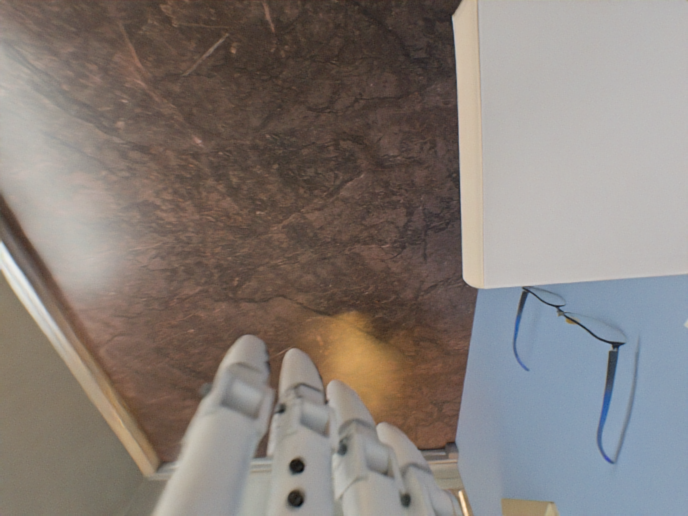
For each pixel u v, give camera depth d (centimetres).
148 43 39.2
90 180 47.5
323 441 7.0
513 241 12.4
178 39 38.9
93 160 46.1
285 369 10.1
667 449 23.6
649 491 25.4
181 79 41.0
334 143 44.8
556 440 37.2
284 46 39.2
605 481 30.0
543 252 12.5
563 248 12.4
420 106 42.4
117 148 45.2
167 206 49.4
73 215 50.2
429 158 45.7
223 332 61.9
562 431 35.9
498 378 51.5
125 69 40.5
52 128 44.0
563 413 35.5
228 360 8.2
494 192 12.2
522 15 11.3
